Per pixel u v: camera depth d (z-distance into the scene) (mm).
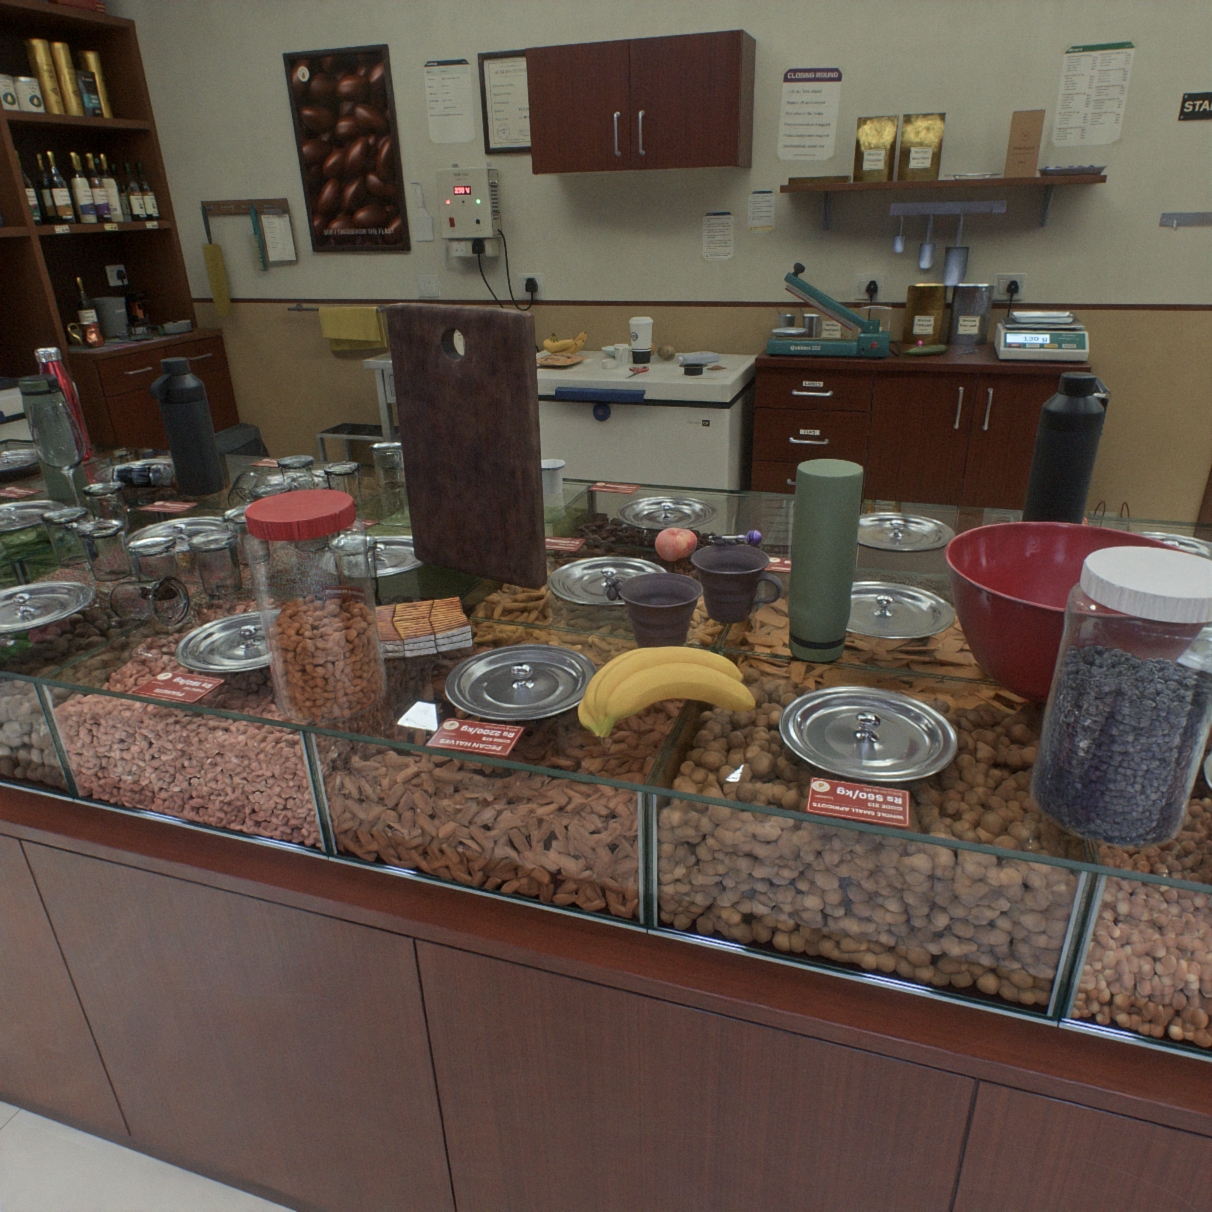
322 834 1092
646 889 961
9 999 1396
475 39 3571
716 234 3575
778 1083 925
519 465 1276
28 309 3808
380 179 3919
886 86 3194
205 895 1117
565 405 3353
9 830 1201
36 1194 1453
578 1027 991
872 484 3301
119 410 3961
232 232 4267
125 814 1201
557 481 1788
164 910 1159
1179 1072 811
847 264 3467
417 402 1336
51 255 4087
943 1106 866
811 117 3306
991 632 977
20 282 3764
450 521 1391
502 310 1202
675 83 3162
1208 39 2866
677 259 3662
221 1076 1282
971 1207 908
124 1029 1318
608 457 3380
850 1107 906
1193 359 3228
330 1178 1300
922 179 3141
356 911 1034
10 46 3807
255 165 4091
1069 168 2964
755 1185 1002
